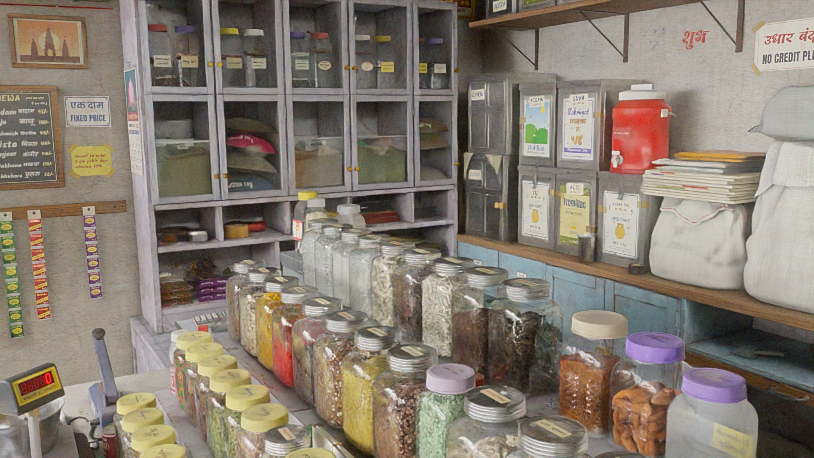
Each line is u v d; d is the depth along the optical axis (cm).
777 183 213.1
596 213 283.8
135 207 303.6
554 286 293.3
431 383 107.2
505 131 321.5
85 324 304.0
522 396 98.9
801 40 235.7
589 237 277.7
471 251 344.1
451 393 105.7
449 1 369.8
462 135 386.9
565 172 295.5
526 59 355.5
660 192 248.5
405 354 116.8
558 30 334.1
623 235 271.6
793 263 209.7
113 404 197.2
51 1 281.7
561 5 285.4
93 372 308.2
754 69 250.8
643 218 262.7
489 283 132.1
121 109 299.8
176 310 288.9
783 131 212.1
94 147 296.2
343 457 119.0
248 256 334.8
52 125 286.8
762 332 254.6
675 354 98.7
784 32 240.4
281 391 157.7
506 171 324.1
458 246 354.2
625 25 298.5
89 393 215.7
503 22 321.8
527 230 320.5
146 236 287.3
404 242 167.0
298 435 124.5
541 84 303.6
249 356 180.8
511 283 126.0
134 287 312.0
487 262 333.6
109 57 294.8
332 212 326.1
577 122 287.5
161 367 256.2
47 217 290.1
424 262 152.3
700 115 271.8
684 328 240.7
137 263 311.3
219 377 152.2
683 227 247.5
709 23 265.0
